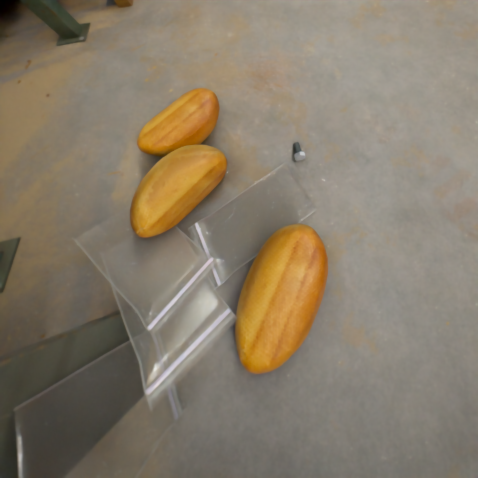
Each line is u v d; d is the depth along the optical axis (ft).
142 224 1.054
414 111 1.626
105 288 1.136
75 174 1.435
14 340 1.044
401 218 1.274
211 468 0.852
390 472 0.840
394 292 1.108
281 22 2.149
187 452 0.872
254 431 0.895
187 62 1.909
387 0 2.293
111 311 1.090
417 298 1.094
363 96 1.701
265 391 0.949
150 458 0.866
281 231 1.058
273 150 1.494
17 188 1.398
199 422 0.910
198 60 1.918
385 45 1.969
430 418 0.904
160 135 1.306
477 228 1.242
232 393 0.948
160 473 0.848
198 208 1.320
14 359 0.562
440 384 0.950
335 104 1.669
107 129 1.597
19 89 1.793
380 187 1.362
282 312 0.892
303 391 0.947
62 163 1.474
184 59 1.927
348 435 0.886
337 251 1.199
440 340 1.018
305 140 1.527
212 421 0.910
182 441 0.886
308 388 0.951
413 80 1.769
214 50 1.975
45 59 1.956
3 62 1.946
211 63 1.898
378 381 0.958
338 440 0.880
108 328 0.836
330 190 1.358
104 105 1.701
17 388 0.555
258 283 0.957
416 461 0.852
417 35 2.026
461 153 1.461
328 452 0.866
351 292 1.111
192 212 1.309
